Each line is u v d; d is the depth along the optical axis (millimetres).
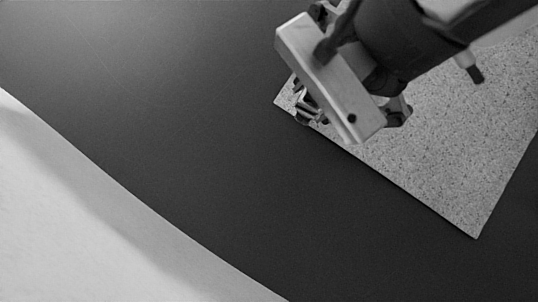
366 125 156
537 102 321
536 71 324
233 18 347
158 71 345
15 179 307
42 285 208
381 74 200
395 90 198
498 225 313
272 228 324
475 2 108
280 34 157
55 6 360
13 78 353
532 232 311
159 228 470
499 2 101
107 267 283
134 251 350
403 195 321
